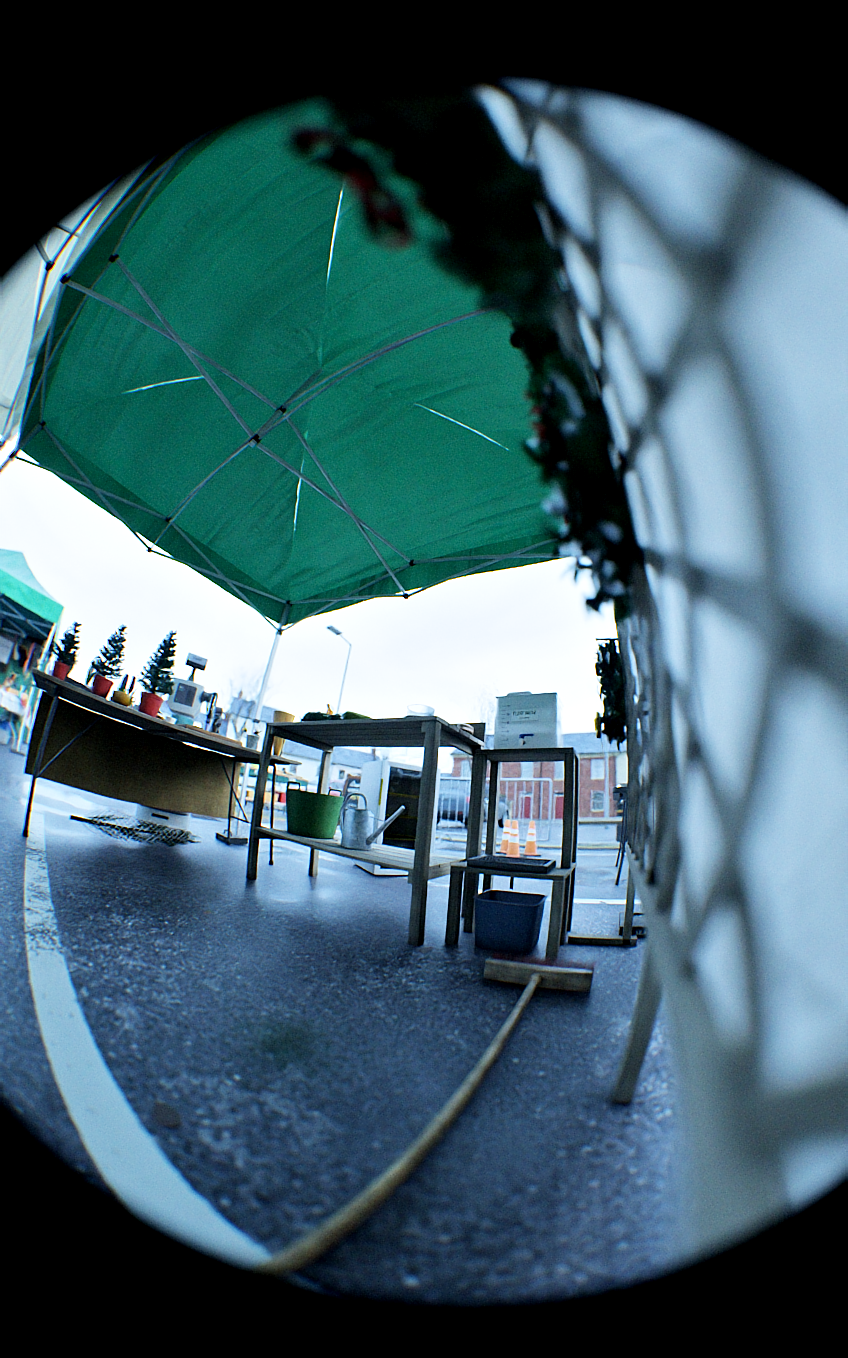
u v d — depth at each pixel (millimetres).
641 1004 331
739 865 98
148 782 1724
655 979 340
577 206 155
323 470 1643
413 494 2109
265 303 836
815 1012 95
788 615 63
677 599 718
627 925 1039
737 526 312
